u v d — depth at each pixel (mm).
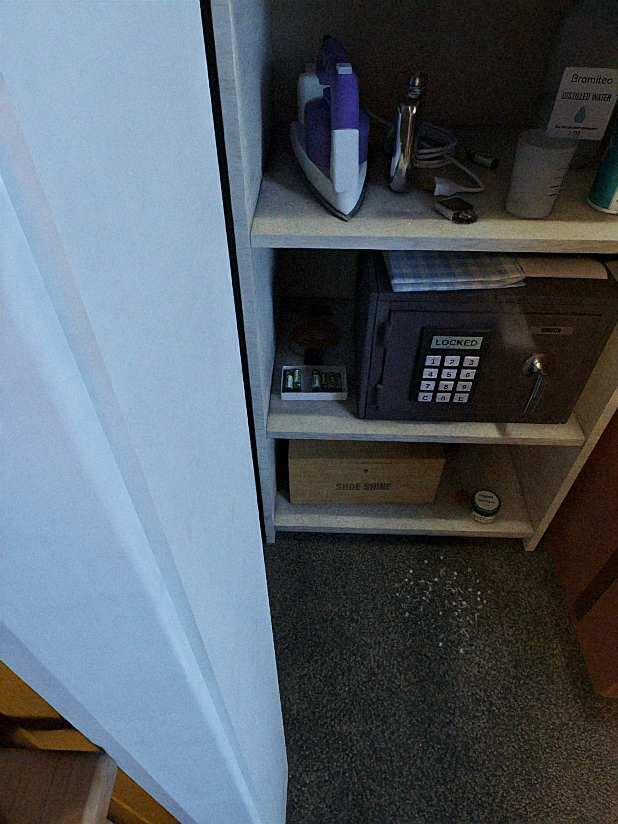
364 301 811
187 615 166
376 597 1052
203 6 805
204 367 172
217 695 220
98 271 89
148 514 126
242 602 274
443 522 1093
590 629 932
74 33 79
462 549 1126
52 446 97
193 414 159
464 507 1119
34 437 95
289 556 1114
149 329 116
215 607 201
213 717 229
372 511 1111
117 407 101
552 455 1002
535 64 844
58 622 145
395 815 811
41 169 71
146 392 115
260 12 691
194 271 156
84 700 189
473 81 864
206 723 224
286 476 1174
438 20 808
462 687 937
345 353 1029
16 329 79
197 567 169
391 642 991
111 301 95
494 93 875
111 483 110
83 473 103
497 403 863
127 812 449
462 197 710
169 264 130
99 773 227
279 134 873
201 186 162
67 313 85
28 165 69
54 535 116
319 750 870
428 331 757
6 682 217
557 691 933
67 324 87
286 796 818
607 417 834
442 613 1030
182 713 211
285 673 953
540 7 793
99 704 193
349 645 987
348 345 1047
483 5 794
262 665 389
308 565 1100
